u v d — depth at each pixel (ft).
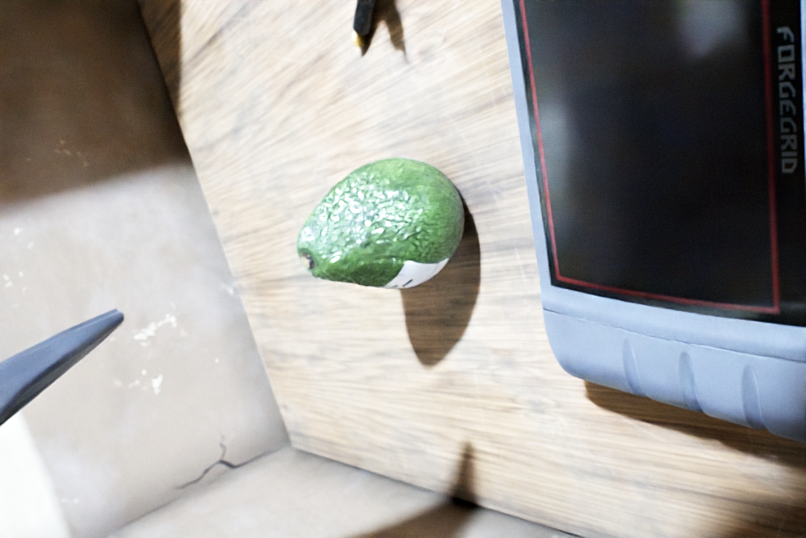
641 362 0.894
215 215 2.203
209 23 1.811
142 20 2.284
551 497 1.338
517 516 1.448
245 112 1.815
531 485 1.375
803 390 0.737
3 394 0.426
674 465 1.076
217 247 2.374
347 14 1.348
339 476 2.006
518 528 1.439
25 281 2.048
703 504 1.056
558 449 1.277
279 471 2.198
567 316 0.971
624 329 0.902
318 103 1.530
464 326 1.378
